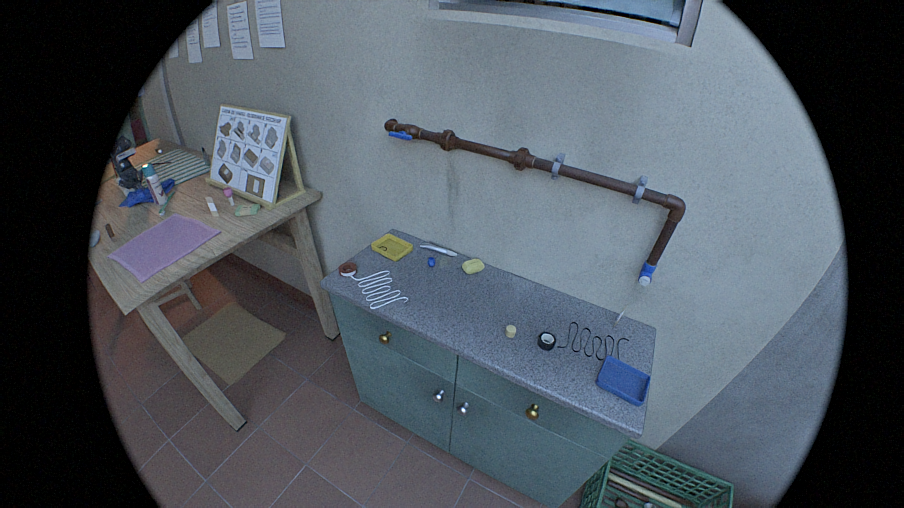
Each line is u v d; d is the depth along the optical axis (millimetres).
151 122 1666
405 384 1093
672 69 559
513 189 867
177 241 940
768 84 485
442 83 789
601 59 607
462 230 1029
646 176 694
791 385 774
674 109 596
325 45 870
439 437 1224
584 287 936
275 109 1111
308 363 1634
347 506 1172
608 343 837
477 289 956
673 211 669
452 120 835
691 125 597
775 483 983
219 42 1035
